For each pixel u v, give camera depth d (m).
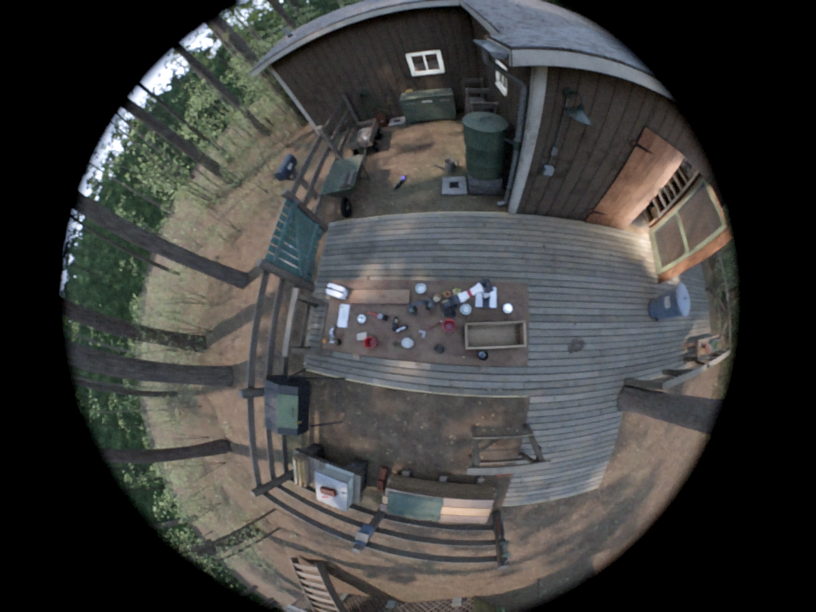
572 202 2.069
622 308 1.901
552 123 1.126
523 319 1.663
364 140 3.338
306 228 3.011
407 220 3.104
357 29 1.473
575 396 1.893
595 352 1.937
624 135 0.737
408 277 2.877
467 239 2.783
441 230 2.917
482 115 1.758
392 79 2.846
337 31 1.453
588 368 1.924
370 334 2.002
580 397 1.864
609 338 1.897
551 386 2.040
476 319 1.779
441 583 1.249
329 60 2.199
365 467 2.302
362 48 1.989
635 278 1.880
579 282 2.210
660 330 1.516
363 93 3.153
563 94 0.768
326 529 1.355
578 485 1.412
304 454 2.211
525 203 2.412
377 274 3.011
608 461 1.346
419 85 2.970
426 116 3.507
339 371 2.833
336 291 2.080
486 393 2.261
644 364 1.552
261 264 2.199
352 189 2.963
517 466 1.346
